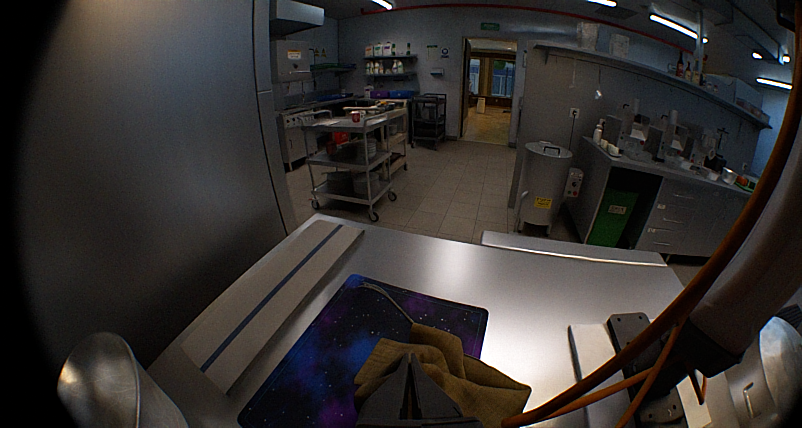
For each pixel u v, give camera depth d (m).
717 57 2.023
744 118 1.121
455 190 2.843
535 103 2.001
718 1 0.749
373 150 2.114
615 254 0.394
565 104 1.921
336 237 0.419
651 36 2.616
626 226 1.735
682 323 0.098
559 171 1.727
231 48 0.292
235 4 0.263
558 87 1.880
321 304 0.295
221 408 0.133
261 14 0.326
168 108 0.213
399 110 2.791
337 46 4.706
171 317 0.223
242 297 0.269
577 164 2.041
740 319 0.055
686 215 1.288
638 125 1.431
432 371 0.168
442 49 4.262
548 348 0.239
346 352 0.234
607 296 0.300
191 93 0.246
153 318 0.188
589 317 0.271
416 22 4.143
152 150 0.200
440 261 0.389
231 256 0.364
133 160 0.170
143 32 0.131
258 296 0.278
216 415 0.123
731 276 0.069
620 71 1.628
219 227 0.337
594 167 1.636
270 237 0.465
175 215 0.249
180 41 0.197
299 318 0.269
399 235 0.450
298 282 0.313
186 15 0.187
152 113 0.188
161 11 0.143
